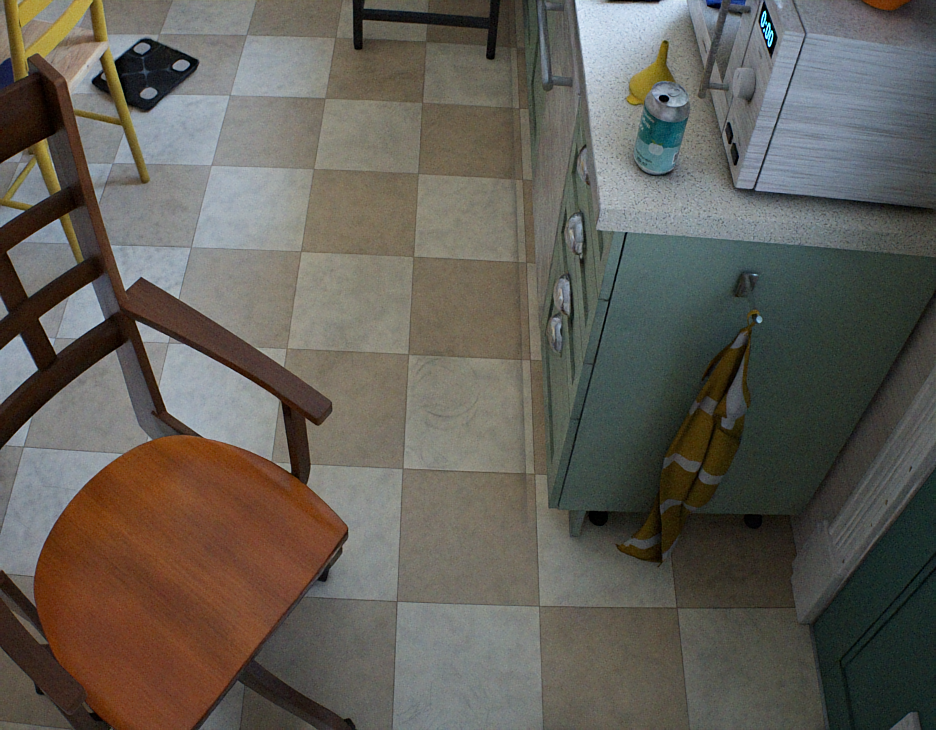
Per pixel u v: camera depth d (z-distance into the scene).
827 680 1.876
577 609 1.976
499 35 3.102
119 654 1.384
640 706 1.863
